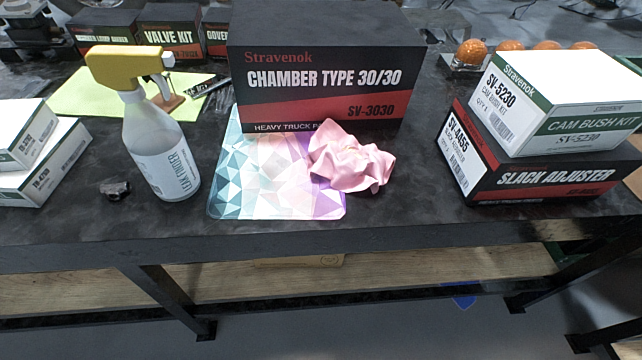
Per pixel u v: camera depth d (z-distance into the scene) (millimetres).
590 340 1259
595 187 591
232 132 697
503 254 1239
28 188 510
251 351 1244
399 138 724
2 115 520
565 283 1138
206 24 820
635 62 1143
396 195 608
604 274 1581
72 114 699
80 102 728
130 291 1047
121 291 1045
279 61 568
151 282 756
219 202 567
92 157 621
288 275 1121
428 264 1188
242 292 1070
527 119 471
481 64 913
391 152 690
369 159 587
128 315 1014
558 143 501
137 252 552
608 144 529
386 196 604
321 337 1295
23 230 505
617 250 952
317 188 604
